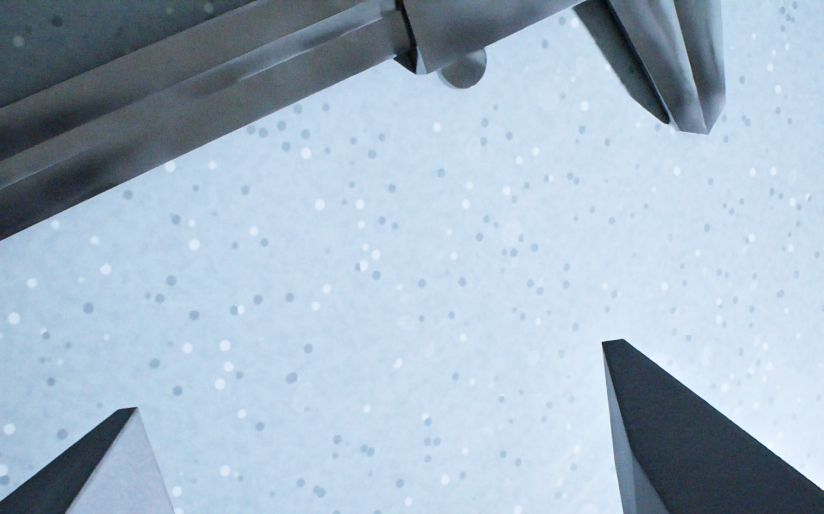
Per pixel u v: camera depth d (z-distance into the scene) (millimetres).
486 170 196
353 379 187
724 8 219
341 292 185
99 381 167
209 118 168
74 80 157
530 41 198
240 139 174
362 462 189
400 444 193
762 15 224
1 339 159
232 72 169
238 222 175
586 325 210
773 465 54
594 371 212
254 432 179
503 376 202
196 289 173
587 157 206
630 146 211
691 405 62
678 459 56
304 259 181
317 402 184
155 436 171
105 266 165
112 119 161
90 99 159
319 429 185
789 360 237
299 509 184
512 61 196
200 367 174
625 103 209
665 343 219
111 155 161
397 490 193
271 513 182
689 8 211
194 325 173
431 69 184
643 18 206
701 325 224
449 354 196
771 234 231
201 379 174
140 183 167
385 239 188
